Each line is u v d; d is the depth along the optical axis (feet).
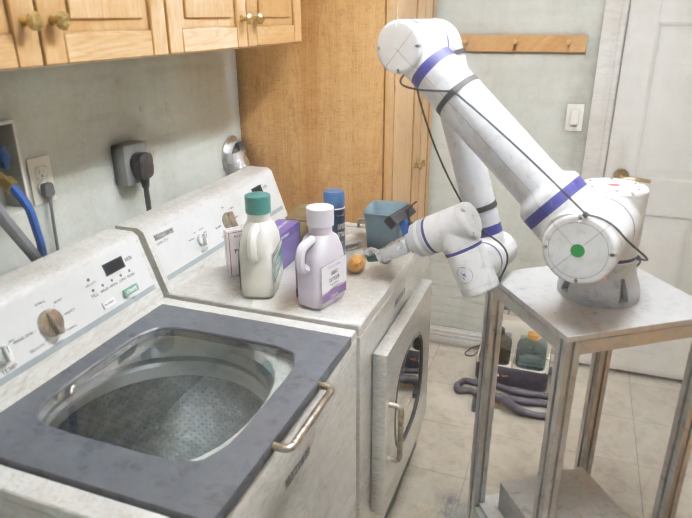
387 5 6.687
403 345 5.735
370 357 5.201
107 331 4.708
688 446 5.272
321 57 7.141
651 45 8.055
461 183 5.311
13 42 3.351
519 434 8.319
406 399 6.755
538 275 5.559
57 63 3.648
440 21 4.947
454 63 4.607
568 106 8.648
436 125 9.420
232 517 3.126
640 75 8.218
